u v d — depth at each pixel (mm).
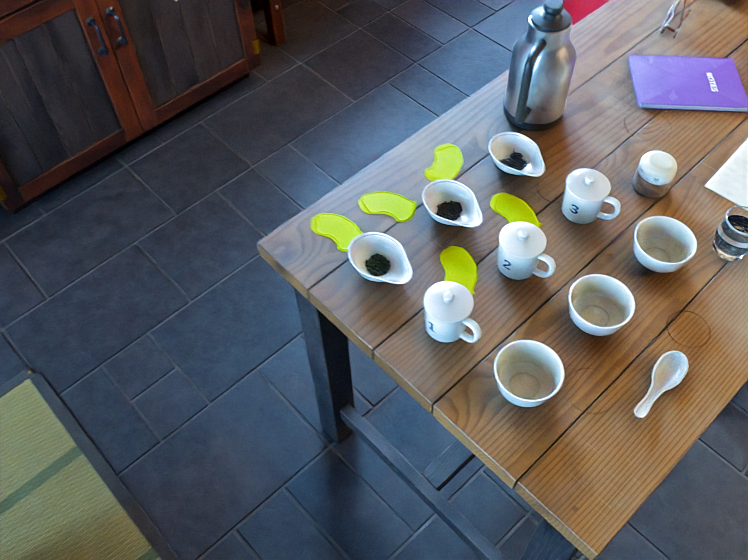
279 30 2675
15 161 2086
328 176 2330
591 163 1292
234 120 2489
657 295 1126
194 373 1926
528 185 1264
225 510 1711
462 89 2554
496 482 1736
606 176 1272
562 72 1235
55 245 2190
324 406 1671
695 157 1295
